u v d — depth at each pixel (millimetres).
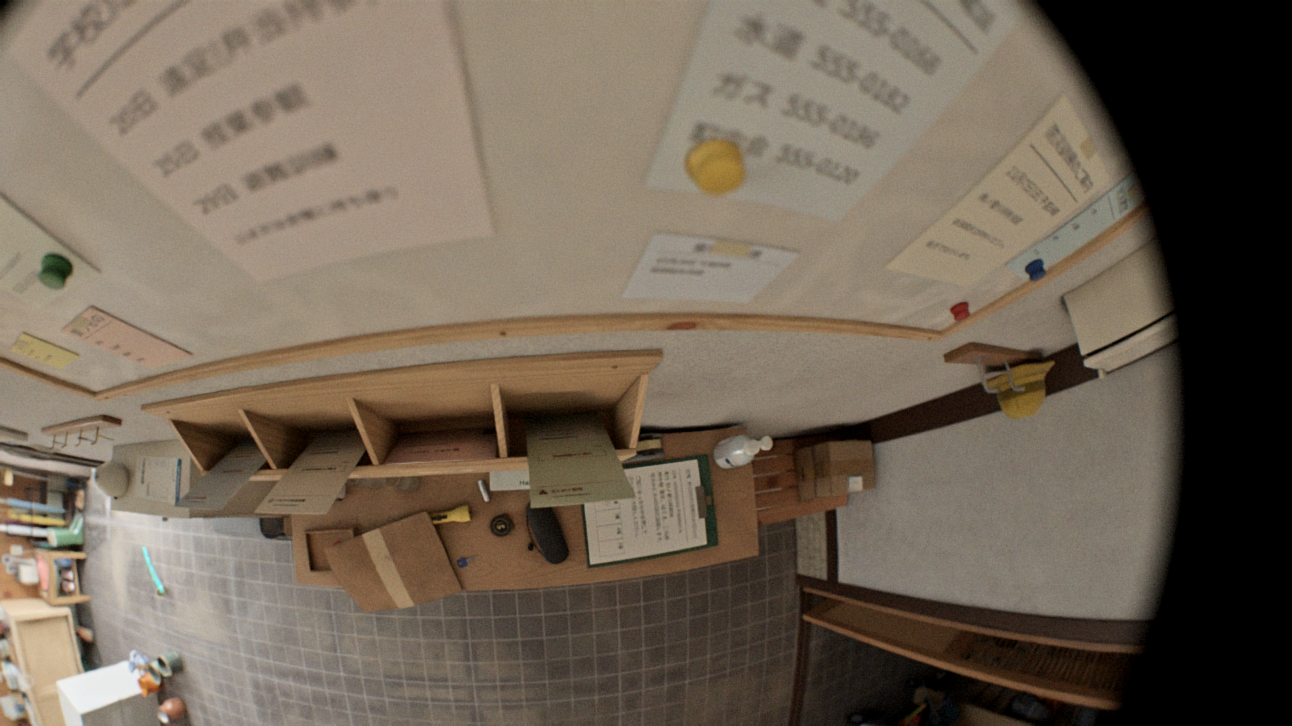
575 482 463
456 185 151
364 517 898
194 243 147
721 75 89
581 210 176
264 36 61
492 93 106
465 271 225
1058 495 282
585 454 518
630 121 119
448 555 877
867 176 117
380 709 1537
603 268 230
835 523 1342
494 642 1609
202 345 262
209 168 105
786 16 57
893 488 1003
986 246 124
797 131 106
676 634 1585
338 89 91
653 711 1507
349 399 458
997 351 319
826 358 430
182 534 1721
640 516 878
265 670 1569
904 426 944
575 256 216
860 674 1442
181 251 148
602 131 125
